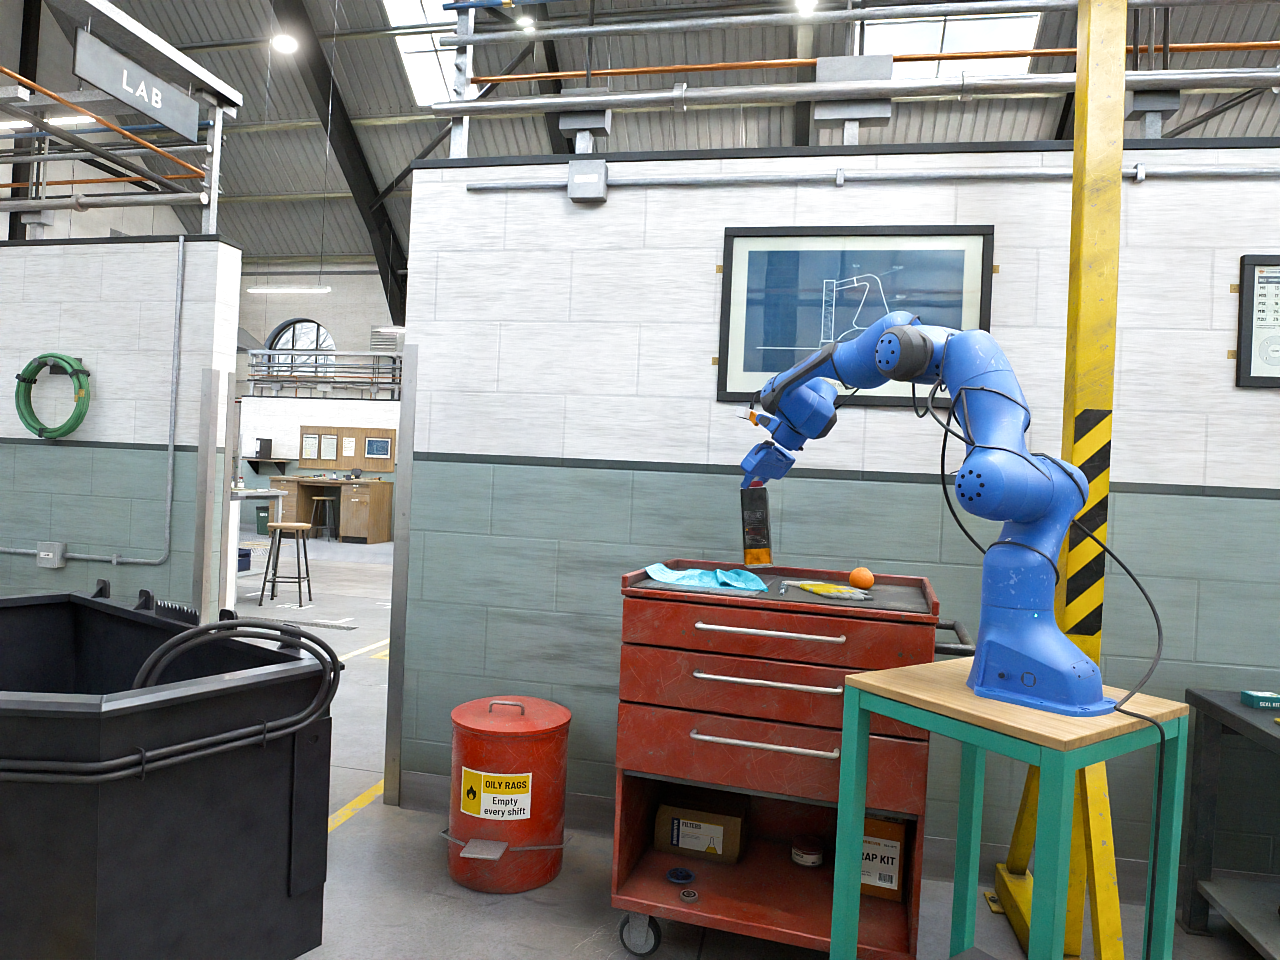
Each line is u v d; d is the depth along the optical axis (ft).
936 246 7.389
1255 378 6.828
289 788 5.640
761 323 7.700
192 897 5.069
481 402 8.297
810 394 5.960
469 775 6.837
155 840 4.862
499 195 8.272
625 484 7.995
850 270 7.540
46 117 12.396
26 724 4.549
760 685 5.401
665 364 7.922
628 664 5.813
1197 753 6.635
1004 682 4.109
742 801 6.785
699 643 5.659
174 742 4.943
